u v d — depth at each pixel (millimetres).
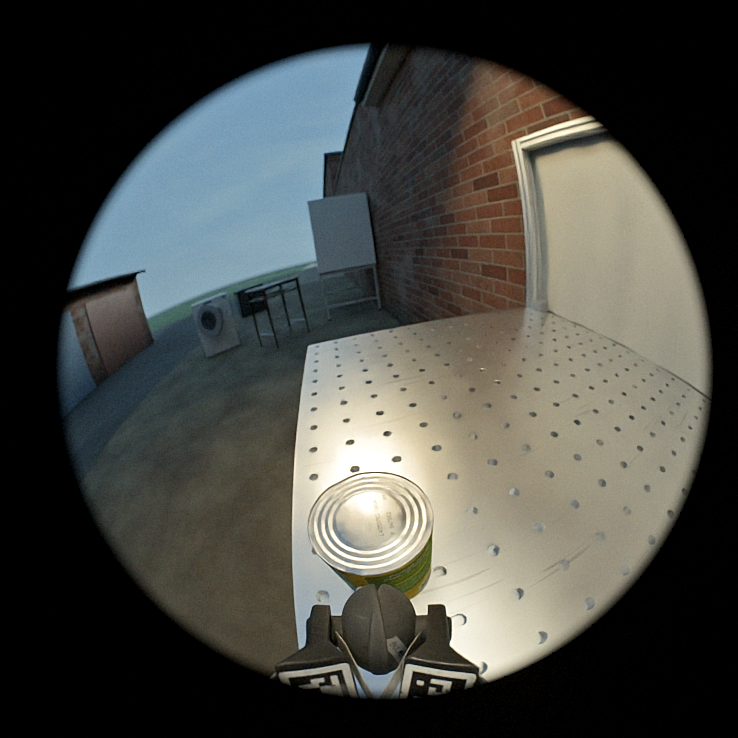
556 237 613
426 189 1464
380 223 2868
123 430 1614
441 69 647
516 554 168
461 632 115
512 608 122
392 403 416
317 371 559
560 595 115
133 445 1402
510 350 534
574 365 431
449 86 700
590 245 491
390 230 2549
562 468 238
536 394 375
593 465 225
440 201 1352
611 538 138
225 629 425
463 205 1140
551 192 546
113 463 1170
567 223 539
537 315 729
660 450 192
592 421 288
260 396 1935
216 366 2748
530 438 295
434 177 1302
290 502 1017
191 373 2694
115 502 838
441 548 193
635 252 352
